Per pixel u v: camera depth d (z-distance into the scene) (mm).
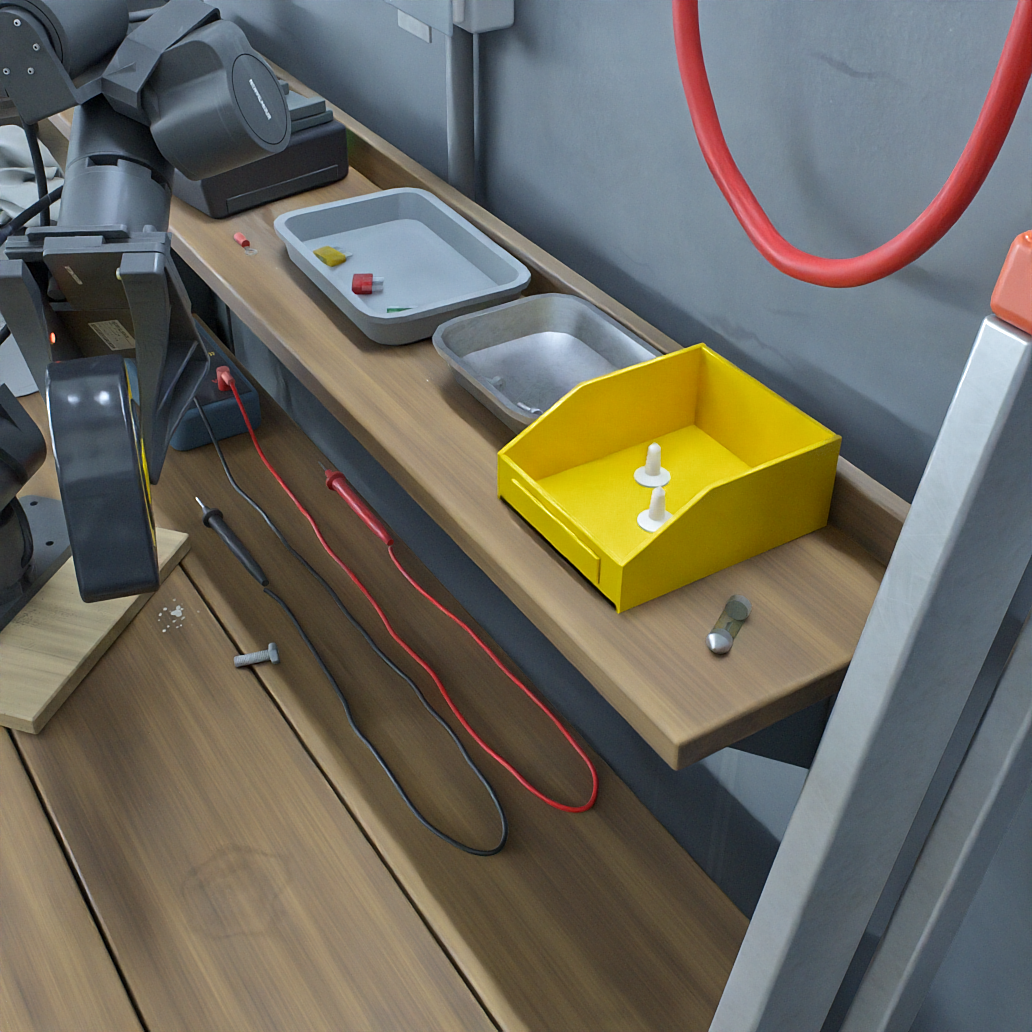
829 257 652
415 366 759
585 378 737
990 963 715
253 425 1190
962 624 506
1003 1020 720
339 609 1005
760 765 847
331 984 753
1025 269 431
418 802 857
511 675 946
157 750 891
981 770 551
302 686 940
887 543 613
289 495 1117
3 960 762
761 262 696
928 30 560
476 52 870
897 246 536
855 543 633
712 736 541
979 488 462
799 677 562
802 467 611
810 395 696
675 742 534
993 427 451
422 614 1002
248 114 711
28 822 841
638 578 587
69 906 792
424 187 893
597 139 786
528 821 846
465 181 907
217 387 1182
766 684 558
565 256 856
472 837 835
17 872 811
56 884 804
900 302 621
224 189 899
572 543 604
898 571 492
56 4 691
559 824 844
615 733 1004
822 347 676
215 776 874
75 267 684
